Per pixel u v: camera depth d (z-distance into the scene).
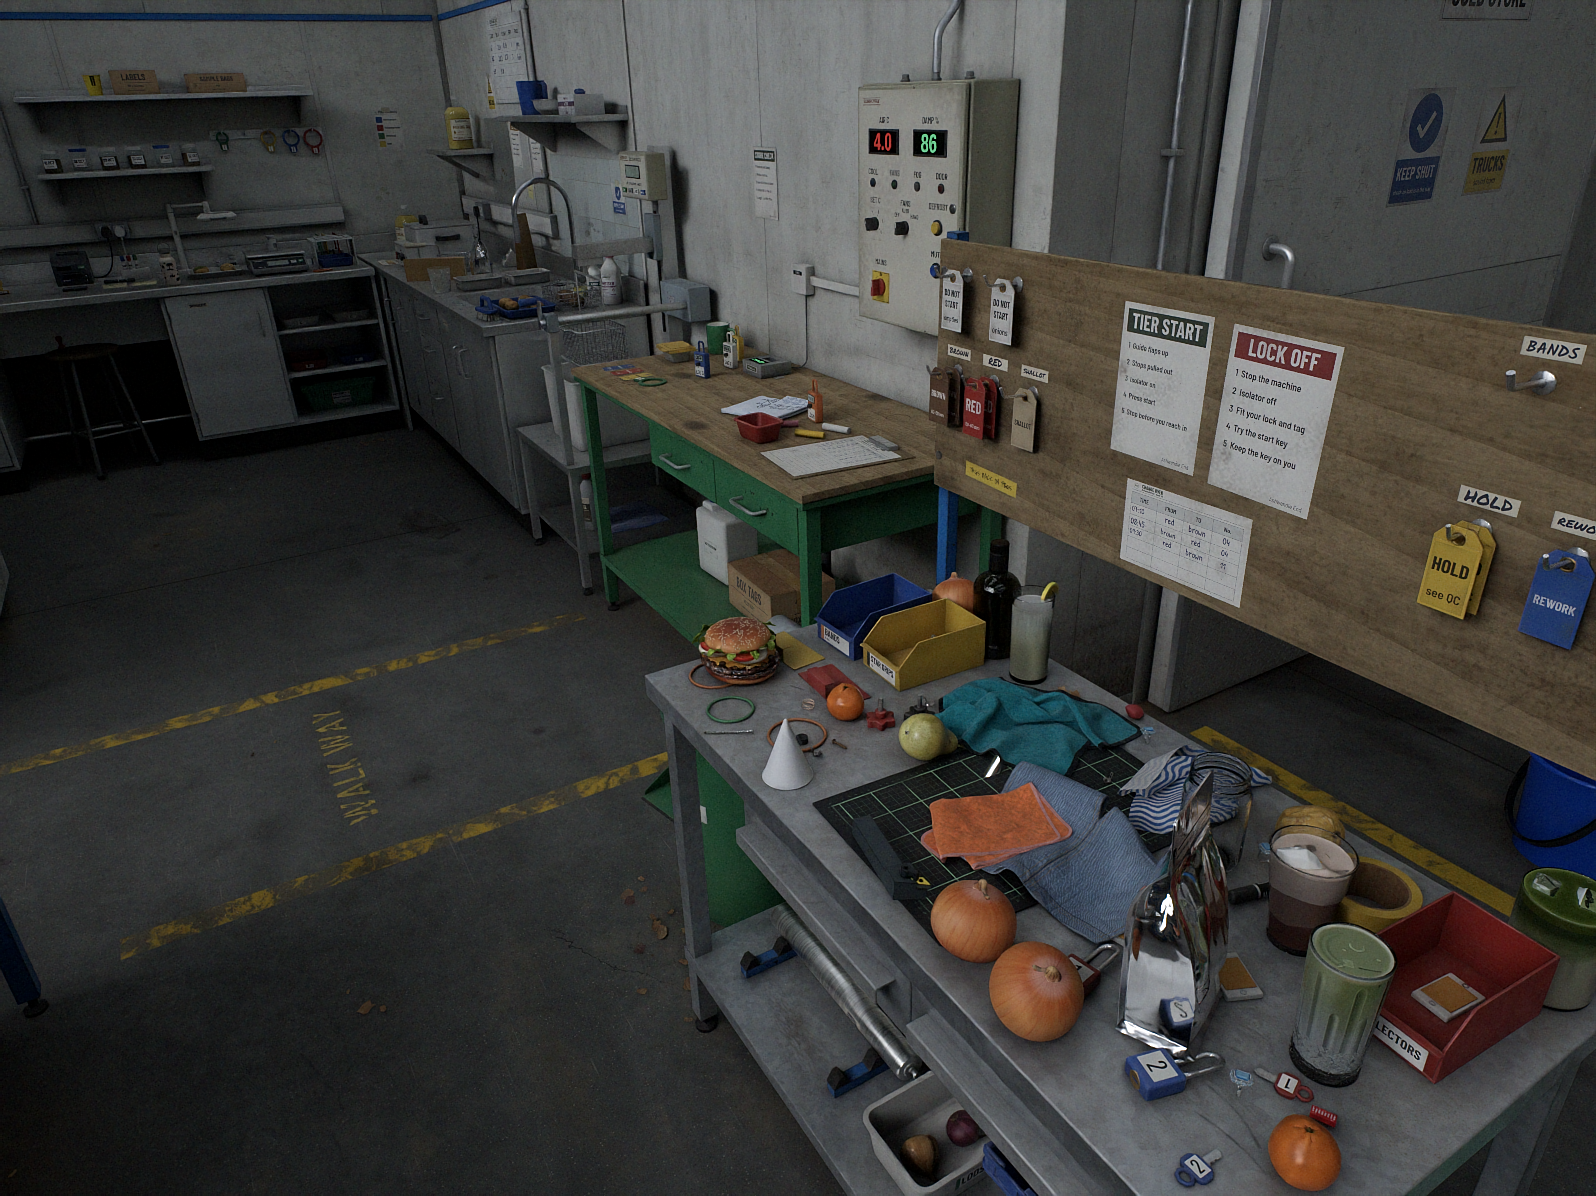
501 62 5.129
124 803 2.807
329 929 2.355
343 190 5.958
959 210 2.323
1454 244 2.947
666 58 3.665
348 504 4.871
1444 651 1.161
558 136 4.733
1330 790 2.709
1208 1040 1.052
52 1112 1.943
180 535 4.575
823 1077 1.729
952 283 1.681
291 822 2.712
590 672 3.377
